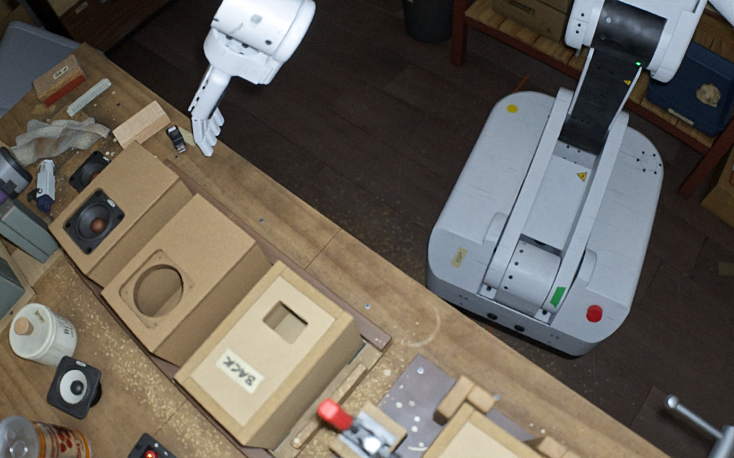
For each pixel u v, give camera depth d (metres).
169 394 0.582
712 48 1.520
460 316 0.596
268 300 0.498
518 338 1.378
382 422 0.445
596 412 0.520
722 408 1.229
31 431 0.468
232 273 0.528
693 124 1.354
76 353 0.617
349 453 0.434
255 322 0.489
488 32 1.694
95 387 0.553
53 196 0.735
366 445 0.351
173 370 0.565
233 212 0.697
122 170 0.597
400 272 0.631
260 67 0.578
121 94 0.839
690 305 1.394
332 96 1.930
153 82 2.087
